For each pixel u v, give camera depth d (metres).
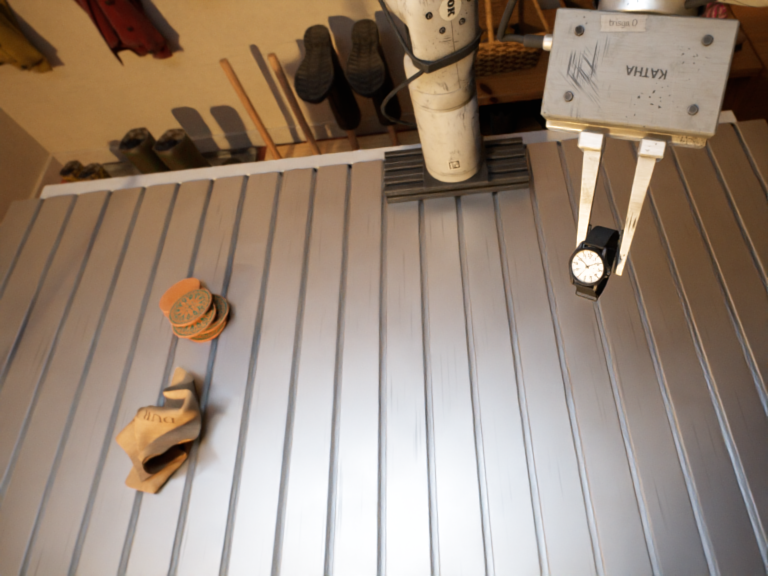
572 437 0.640
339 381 0.709
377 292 0.763
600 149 0.356
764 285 0.744
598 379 0.676
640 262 0.762
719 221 0.791
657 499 0.599
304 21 1.690
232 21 1.667
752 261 0.752
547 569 0.580
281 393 0.692
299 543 0.597
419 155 0.864
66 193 0.907
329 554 0.600
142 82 1.826
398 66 1.870
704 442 0.628
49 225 0.868
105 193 0.898
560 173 0.858
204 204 0.872
